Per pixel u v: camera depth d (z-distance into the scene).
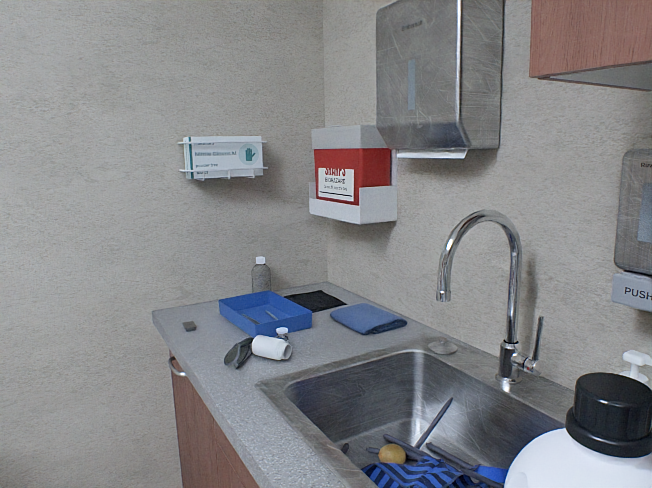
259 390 0.969
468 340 1.188
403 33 1.077
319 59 1.628
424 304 1.320
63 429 1.403
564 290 0.943
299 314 1.367
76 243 1.347
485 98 0.994
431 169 1.238
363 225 1.538
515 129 1.002
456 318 1.217
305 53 1.600
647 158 0.694
